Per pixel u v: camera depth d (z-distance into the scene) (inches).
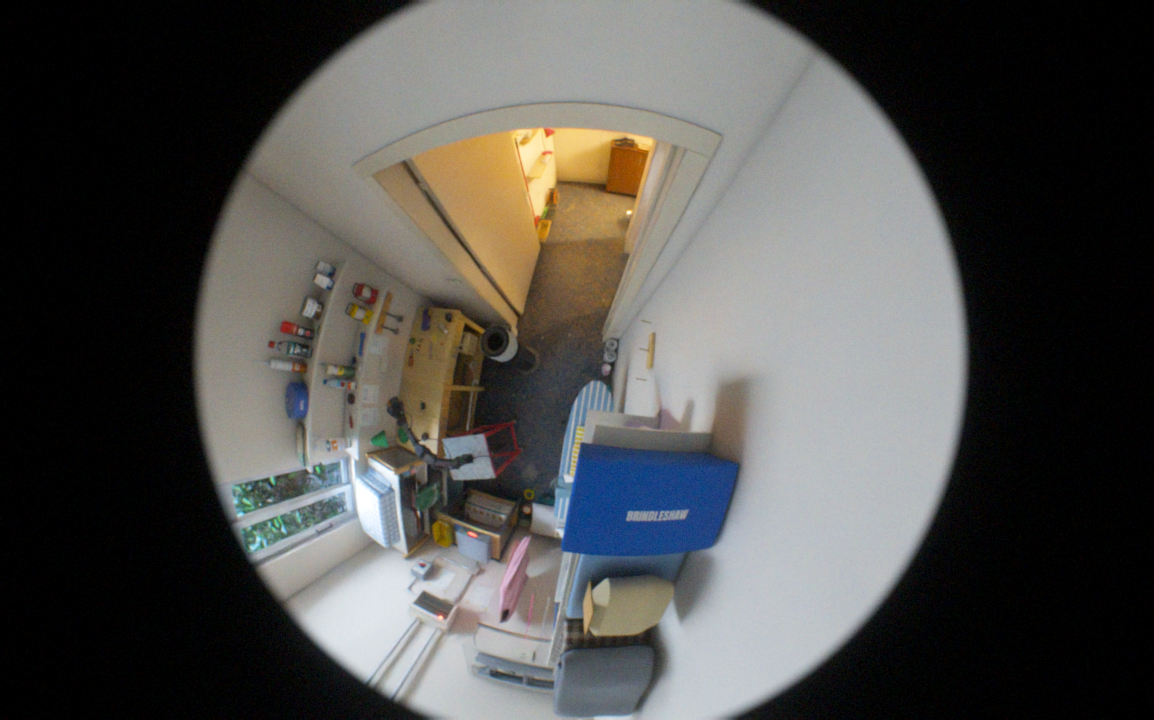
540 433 86.71
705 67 4.30
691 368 23.27
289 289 14.56
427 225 27.99
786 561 4.37
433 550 41.93
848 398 4.48
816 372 6.72
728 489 11.03
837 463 4.23
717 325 18.45
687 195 17.32
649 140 72.57
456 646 13.67
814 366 6.90
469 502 67.26
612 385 85.94
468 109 9.10
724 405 15.58
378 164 11.52
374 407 43.73
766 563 5.42
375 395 44.29
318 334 21.01
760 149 8.19
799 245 7.49
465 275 46.45
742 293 14.37
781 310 9.80
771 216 9.49
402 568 28.32
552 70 6.54
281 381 14.53
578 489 11.26
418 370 56.94
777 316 10.21
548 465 84.28
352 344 34.64
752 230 12.08
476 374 84.81
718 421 15.96
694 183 15.40
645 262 32.73
